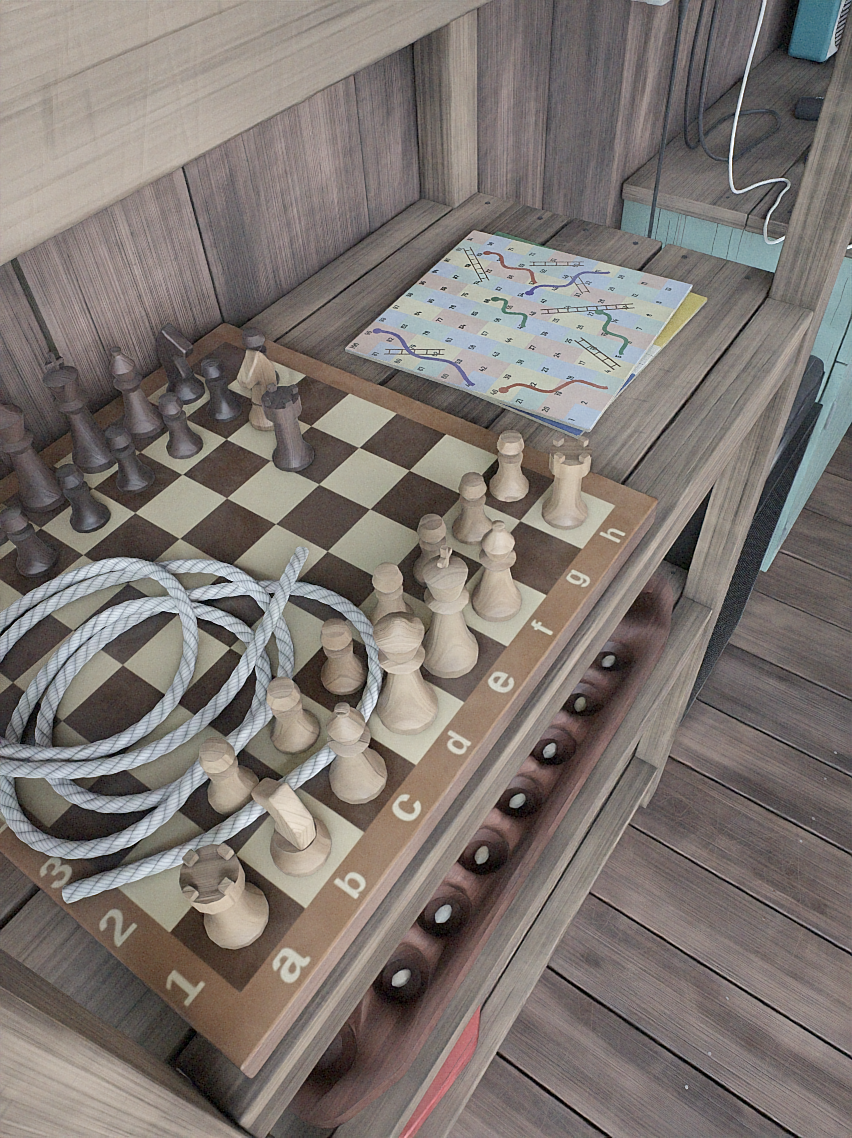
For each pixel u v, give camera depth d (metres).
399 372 0.622
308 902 0.351
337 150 0.687
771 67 1.439
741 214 1.113
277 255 0.681
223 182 0.604
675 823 1.310
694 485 0.534
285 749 0.395
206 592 0.456
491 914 0.696
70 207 0.108
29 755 0.387
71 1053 0.188
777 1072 1.082
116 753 0.402
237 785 0.373
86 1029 0.206
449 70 0.699
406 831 0.369
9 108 0.096
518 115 0.891
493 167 0.893
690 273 0.690
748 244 1.145
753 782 1.346
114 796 0.380
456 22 0.676
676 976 1.165
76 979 0.355
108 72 0.104
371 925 0.363
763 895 1.231
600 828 1.166
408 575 0.466
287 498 0.511
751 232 1.121
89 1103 0.205
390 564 0.418
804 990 1.144
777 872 1.251
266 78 0.125
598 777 0.810
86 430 0.519
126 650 0.442
